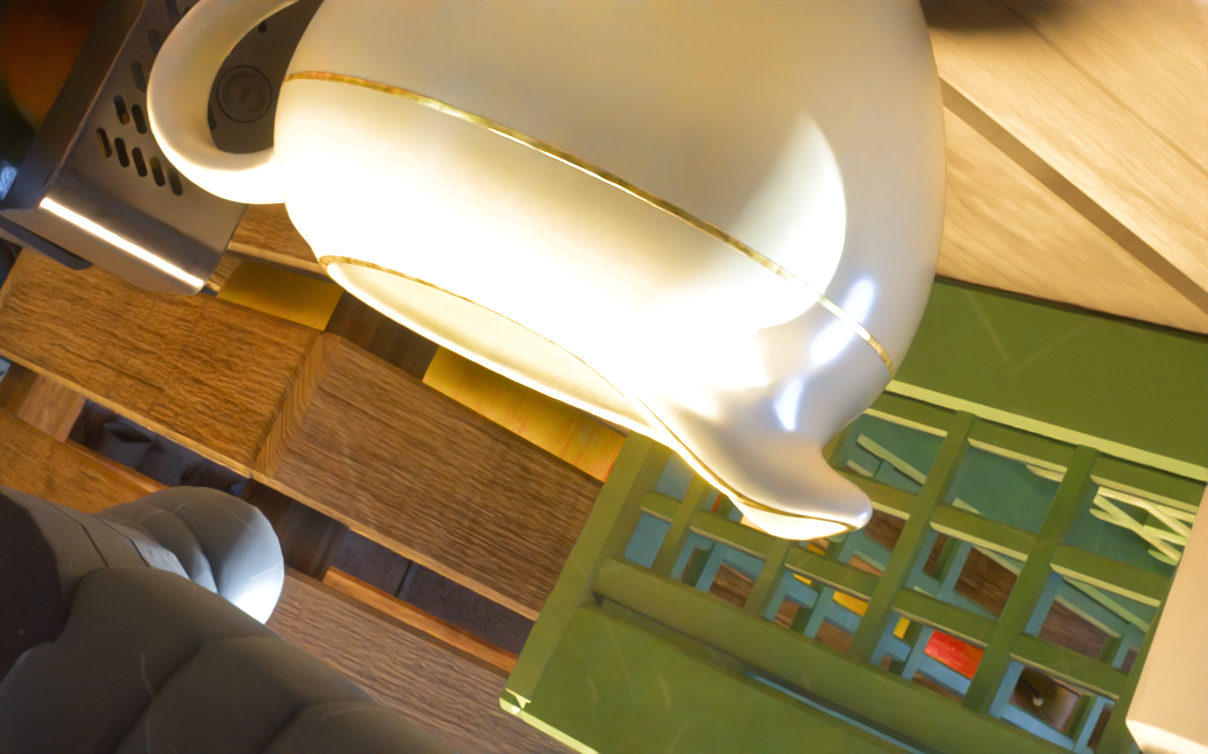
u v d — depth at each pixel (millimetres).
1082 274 426
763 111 261
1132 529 622
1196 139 327
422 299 327
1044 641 423
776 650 468
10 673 116
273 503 592
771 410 274
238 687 113
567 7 262
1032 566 432
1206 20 283
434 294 332
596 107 257
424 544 600
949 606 443
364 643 595
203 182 320
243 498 605
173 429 633
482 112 260
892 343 283
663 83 258
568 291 262
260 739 111
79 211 347
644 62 259
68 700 114
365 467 588
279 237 636
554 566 623
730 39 262
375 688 598
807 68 266
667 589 499
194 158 319
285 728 112
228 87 354
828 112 266
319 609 586
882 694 443
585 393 329
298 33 357
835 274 268
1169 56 301
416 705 606
